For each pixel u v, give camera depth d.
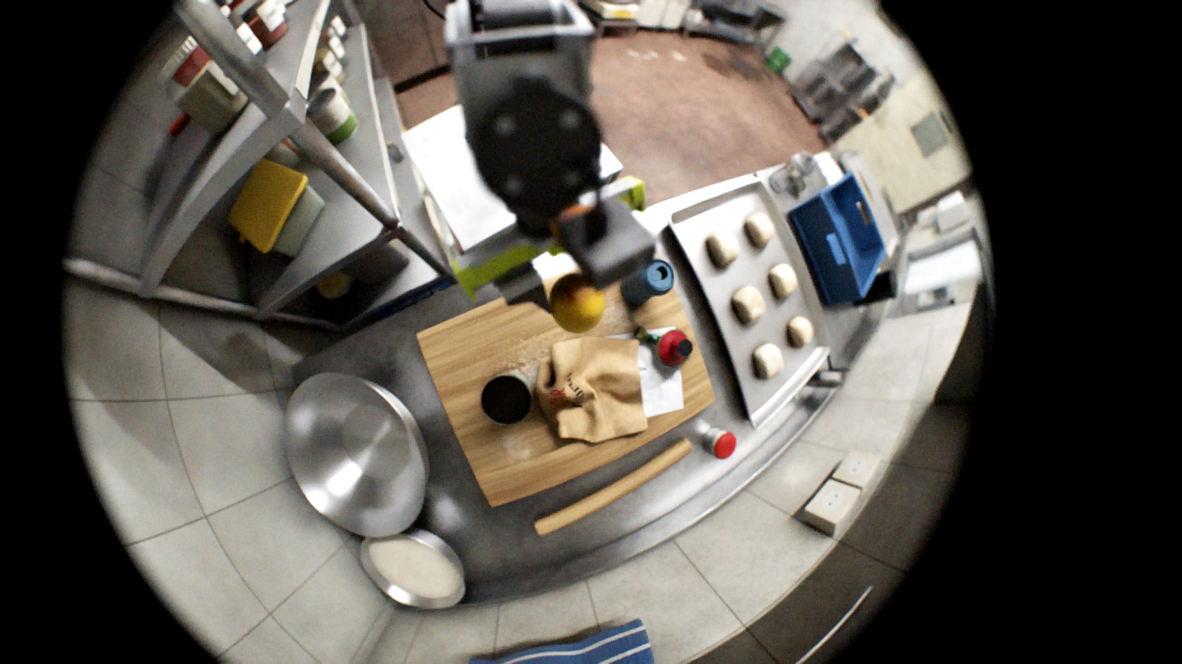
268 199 0.387
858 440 0.256
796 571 0.149
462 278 0.221
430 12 1.052
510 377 0.398
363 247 0.475
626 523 0.475
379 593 0.384
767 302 0.541
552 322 0.515
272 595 0.156
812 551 0.158
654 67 1.702
